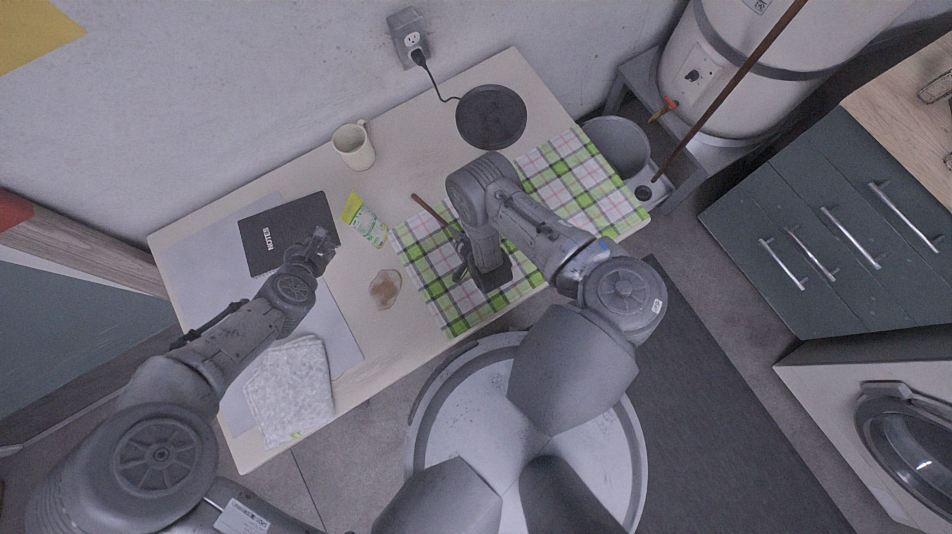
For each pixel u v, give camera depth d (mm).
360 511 1457
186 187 932
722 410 1529
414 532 345
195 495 282
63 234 796
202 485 288
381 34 871
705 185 1794
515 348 419
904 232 994
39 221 751
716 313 1636
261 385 847
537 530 223
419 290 926
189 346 362
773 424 1514
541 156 1016
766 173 1253
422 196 992
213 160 910
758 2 984
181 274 941
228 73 761
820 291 1307
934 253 920
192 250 958
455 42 1007
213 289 930
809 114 1443
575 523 194
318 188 1003
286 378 842
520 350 411
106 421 269
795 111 1400
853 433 1354
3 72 581
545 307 1653
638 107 1911
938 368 982
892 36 1199
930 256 971
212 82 759
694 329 1614
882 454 1236
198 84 748
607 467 365
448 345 891
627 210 972
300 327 903
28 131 662
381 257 950
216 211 989
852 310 1239
